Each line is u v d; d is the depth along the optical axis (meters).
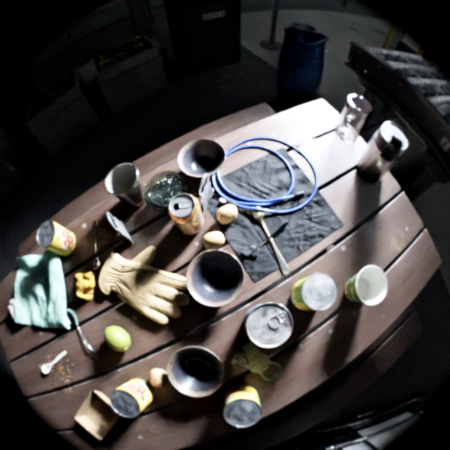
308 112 0.730
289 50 1.321
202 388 0.456
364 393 1.035
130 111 1.685
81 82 1.354
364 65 0.974
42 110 1.188
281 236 0.599
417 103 0.793
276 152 0.668
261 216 0.606
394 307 0.532
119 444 0.414
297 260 0.581
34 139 1.693
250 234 0.602
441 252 1.284
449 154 0.718
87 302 0.552
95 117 1.585
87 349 0.511
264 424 0.697
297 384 0.485
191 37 1.396
